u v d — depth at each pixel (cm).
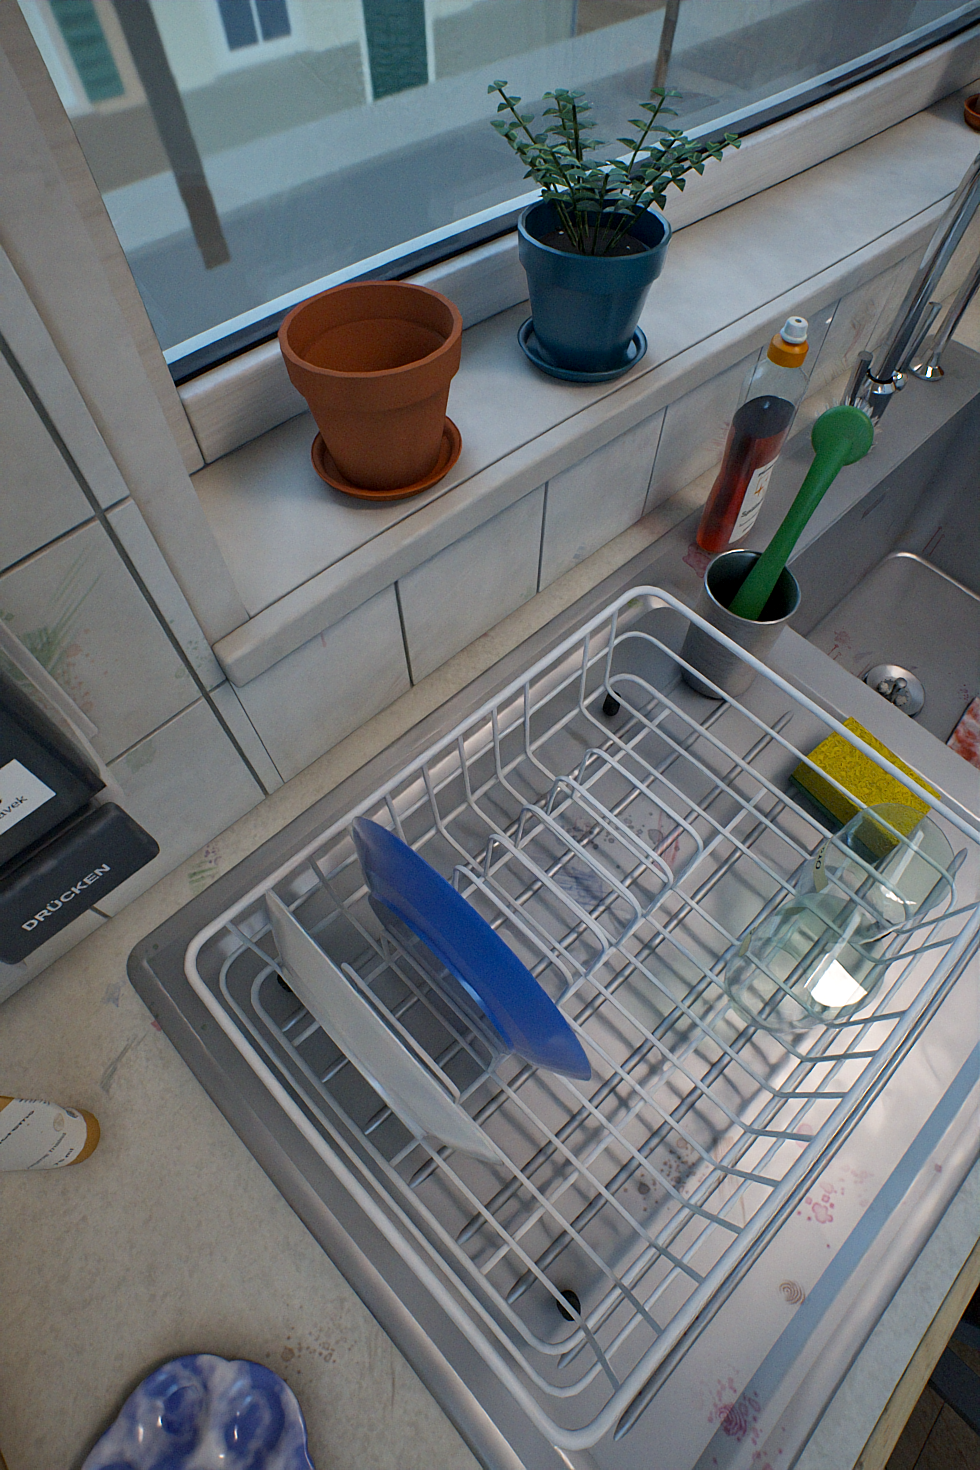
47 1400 37.7
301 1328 39.4
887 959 46.8
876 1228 41.7
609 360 53.8
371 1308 39.7
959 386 85.0
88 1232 41.6
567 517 61.2
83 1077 46.2
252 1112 45.2
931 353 83.8
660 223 48.3
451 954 33.1
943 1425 102.0
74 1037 47.5
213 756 48.2
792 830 55.9
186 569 37.2
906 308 64.0
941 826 56.0
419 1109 30.5
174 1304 39.9
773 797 57.3
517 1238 40.4
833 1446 36.8
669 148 43.2
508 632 64.9
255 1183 43.3
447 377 41.2
